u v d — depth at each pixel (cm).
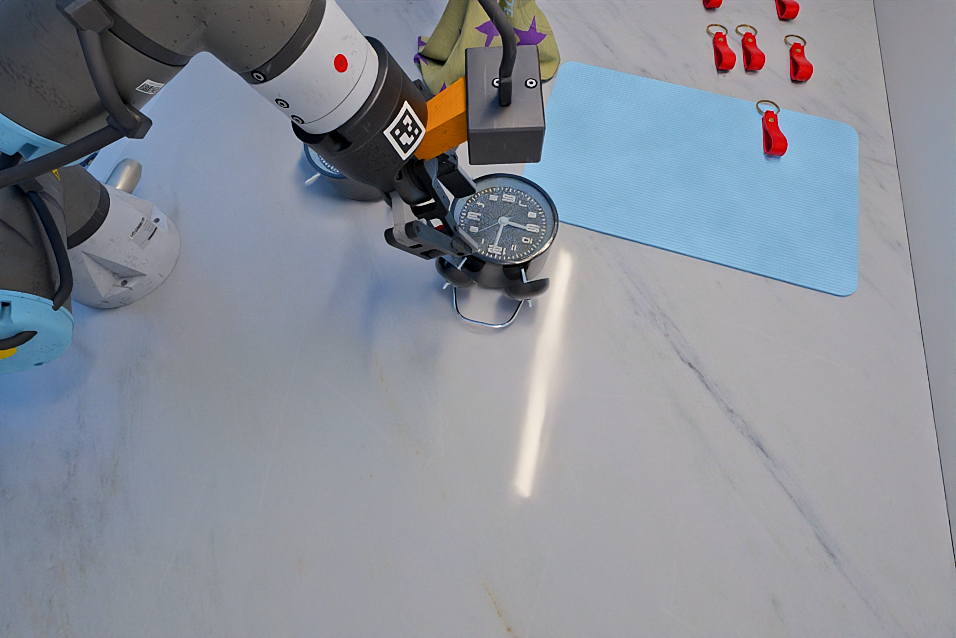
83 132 22.1
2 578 38.9
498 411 44.5
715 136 57.5
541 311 48.6
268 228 52.4
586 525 40.7
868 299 49.3
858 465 42.8
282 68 22.3
